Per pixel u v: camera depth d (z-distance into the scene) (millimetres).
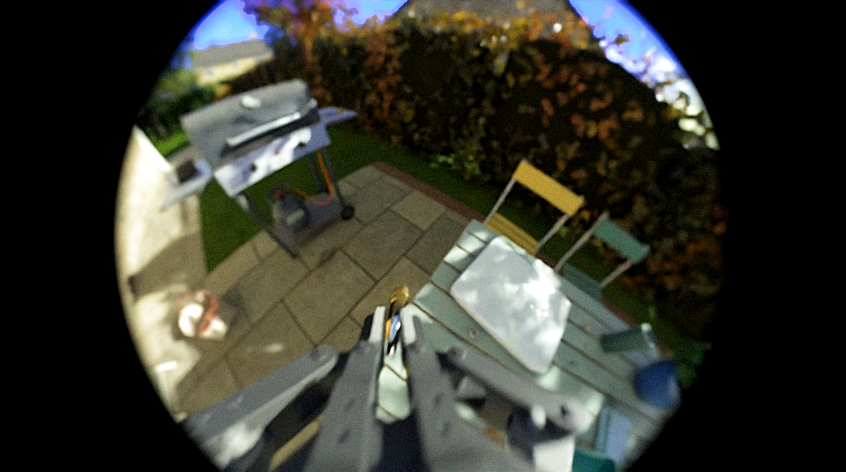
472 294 388
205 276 852
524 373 303
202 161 488
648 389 191
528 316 361
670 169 571
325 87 2267
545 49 751
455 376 58
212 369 525
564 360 318
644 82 469
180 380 390
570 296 440
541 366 286
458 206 1718
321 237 1280
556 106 962
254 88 4332
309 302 958
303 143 683
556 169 1286
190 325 527
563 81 809
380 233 1380
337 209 1332
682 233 622
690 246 604
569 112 924
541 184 769
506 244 499
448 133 1797
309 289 1011
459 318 381
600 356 316
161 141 3219
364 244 1295
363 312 986
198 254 938
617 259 1312
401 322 88
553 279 475
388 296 1074
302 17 3305
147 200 1027
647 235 901
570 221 1496
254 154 534
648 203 836
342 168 1922
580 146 1030
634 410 200
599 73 613
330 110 951
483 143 1657
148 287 590
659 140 580
